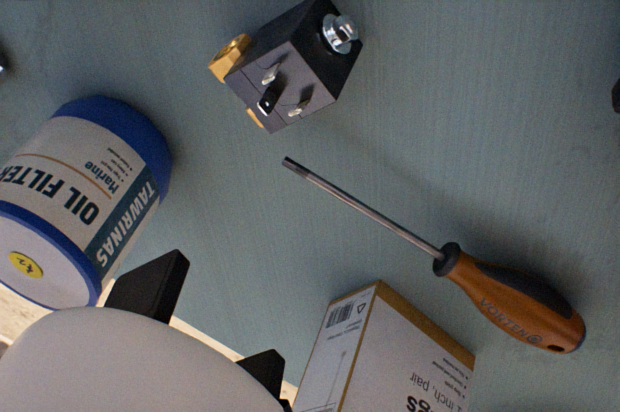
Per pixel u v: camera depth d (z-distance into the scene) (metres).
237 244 0.381
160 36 0.282
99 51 0.300
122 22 0.283
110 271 0.289
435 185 0.296
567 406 0.399
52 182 0.268
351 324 0.352
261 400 0.108
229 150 0.323
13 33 0.309
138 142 0.305
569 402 0.395
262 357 0.147
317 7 0.233
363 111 0.277
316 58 0.223
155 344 0.098
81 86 0.323
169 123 0.322
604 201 0.270
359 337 0.336
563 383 0.381
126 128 0.303
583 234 0.288
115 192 0.287
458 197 0.297
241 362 0.151
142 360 0.095
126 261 0.440
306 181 0.322
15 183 0.265
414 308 0.369
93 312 0.101
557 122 0.249
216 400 0.098
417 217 0.315
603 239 0.286
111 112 0.304
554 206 0.282
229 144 0.320
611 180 0.261
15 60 0.324
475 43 0.236
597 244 0.290
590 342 0.344
